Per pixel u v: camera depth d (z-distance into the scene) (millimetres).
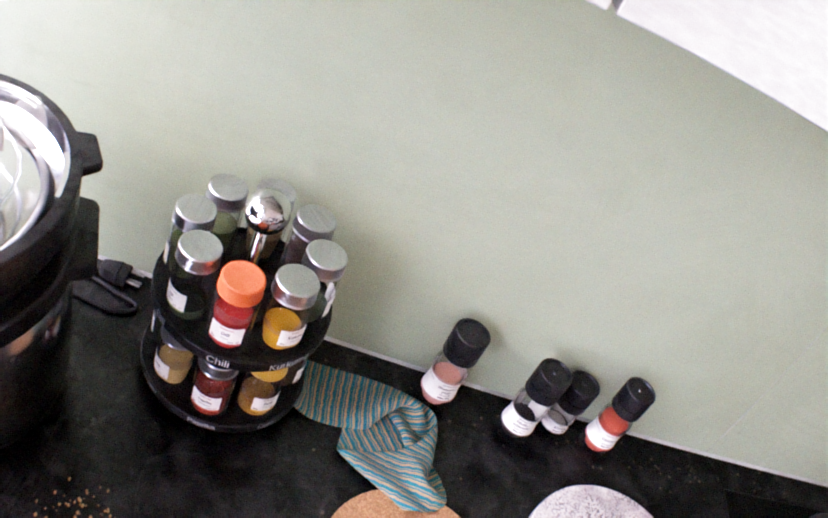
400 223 826
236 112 754
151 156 796
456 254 846
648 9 320
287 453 804
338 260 722
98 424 734
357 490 802
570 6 651
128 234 871
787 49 321
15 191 575
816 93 334
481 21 670
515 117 731
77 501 660
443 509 811
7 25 699
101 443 719
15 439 628
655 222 793
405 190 798
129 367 803
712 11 316
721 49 327
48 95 754
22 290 553
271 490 762
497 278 862
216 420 772
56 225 528
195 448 763
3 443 613
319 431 842
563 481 915
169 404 757
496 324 908
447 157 767
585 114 720
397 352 954
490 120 736
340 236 844
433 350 946
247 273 665
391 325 924
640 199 776
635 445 1008
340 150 773
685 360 922
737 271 824
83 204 646
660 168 750
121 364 801
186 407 768
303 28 690
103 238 879
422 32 683
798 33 315
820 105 337
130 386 785
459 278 867
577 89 704
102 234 875
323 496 780
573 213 796
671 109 705
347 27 686
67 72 734
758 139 713
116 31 701
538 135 741
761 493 1024
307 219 749
